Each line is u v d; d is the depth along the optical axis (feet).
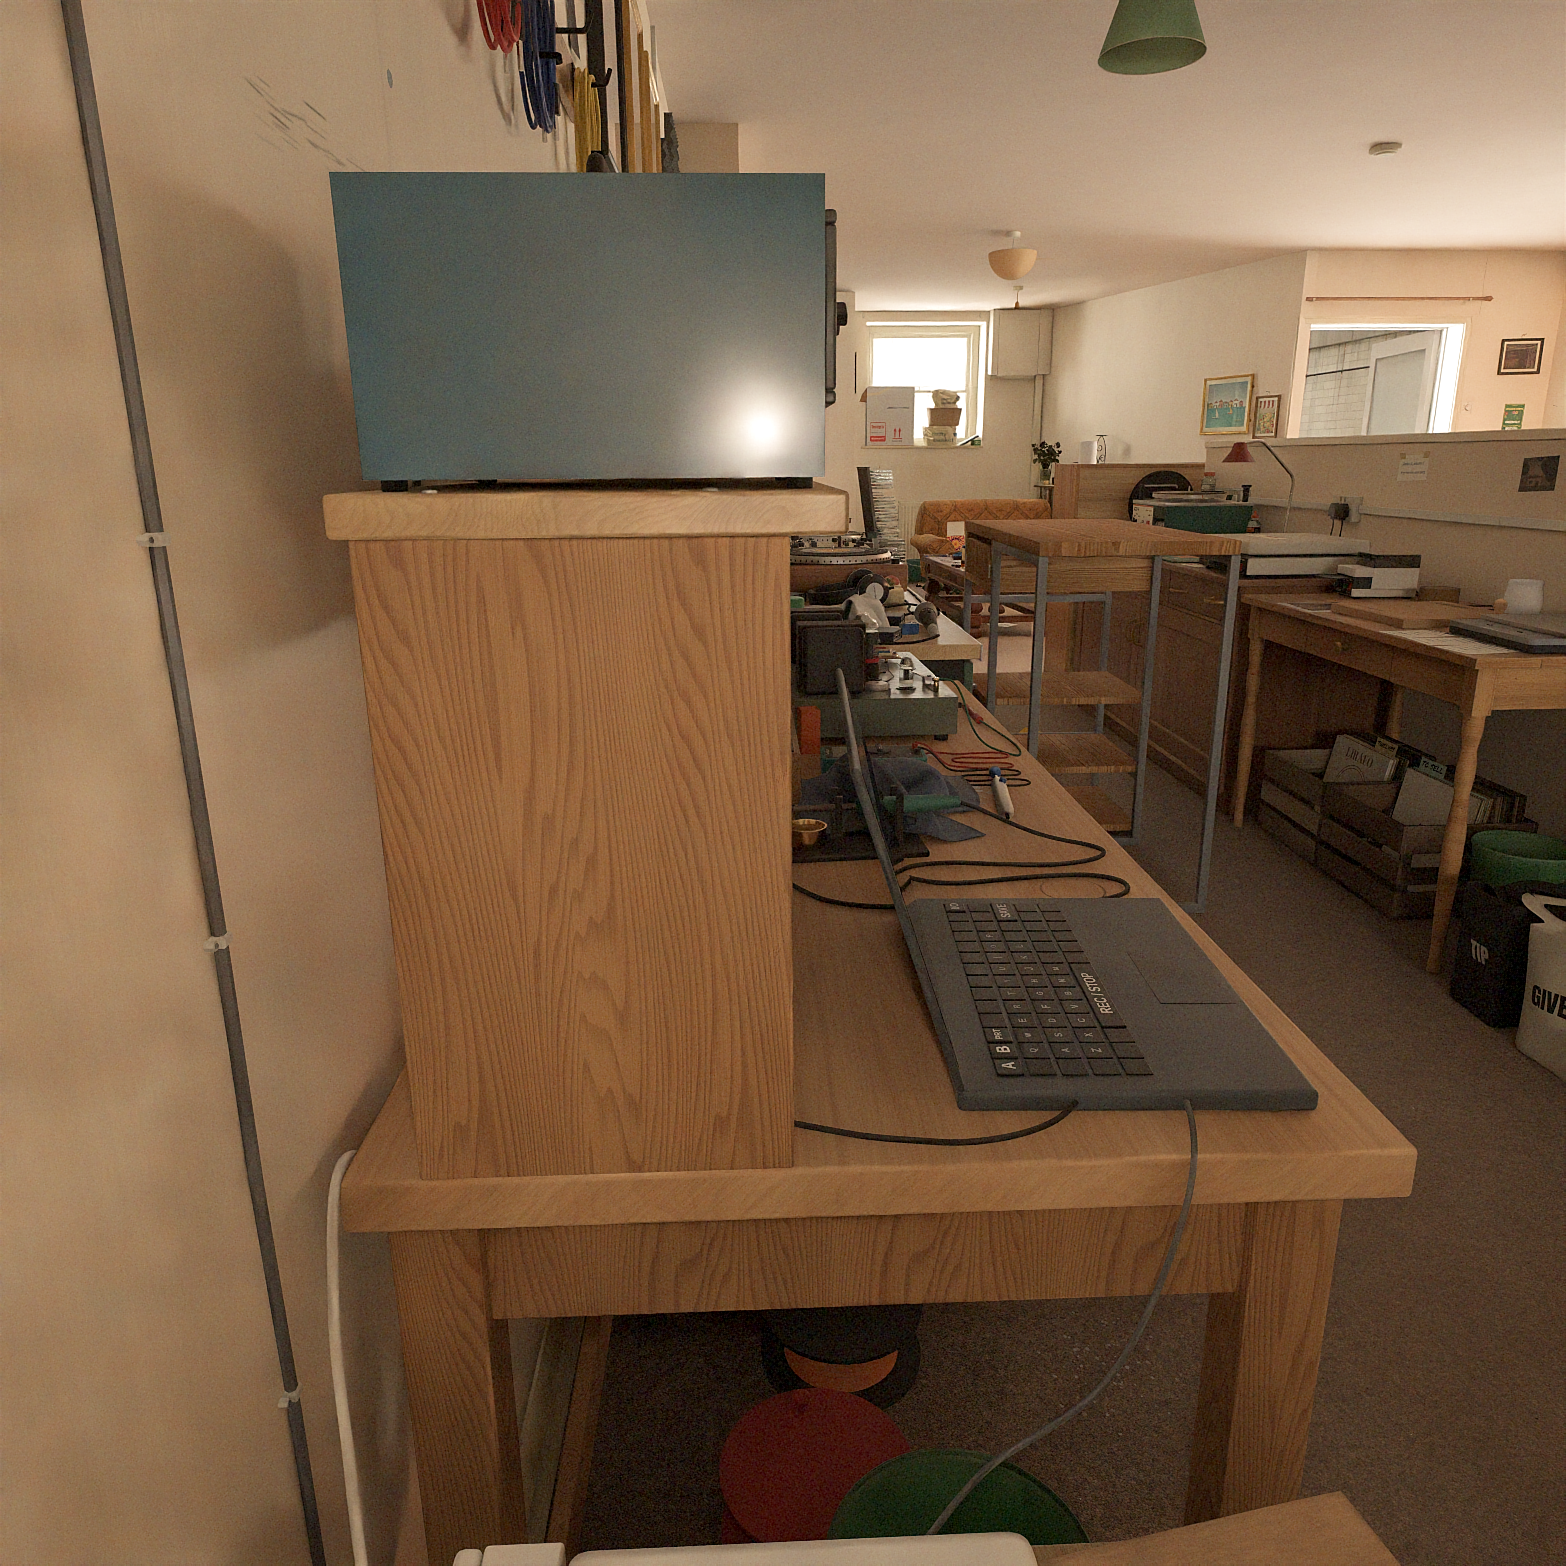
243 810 1.942
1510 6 11.460
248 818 1.961
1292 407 25.915
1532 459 10.107
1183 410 29.428
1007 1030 2.574
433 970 2.033
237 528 1.939
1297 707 12.269
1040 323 34.733
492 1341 2.375
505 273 1.824
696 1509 4.314
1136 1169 2.210
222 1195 1.839
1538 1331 5.158
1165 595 13.966
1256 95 14.239
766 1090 2.130
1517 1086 7.155
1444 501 11.390
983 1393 4.839
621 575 1.855
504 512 1.816
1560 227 22.716
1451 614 9.585
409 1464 2.794
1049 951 2.991
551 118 4.417
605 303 1.843
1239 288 27.084
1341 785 10.617
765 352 1.875
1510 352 25.851
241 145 1.983
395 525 1.814
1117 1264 2.409
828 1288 2.393
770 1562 1.490
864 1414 4.377
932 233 22.866
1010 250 22.495
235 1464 1.867
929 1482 3.580
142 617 1.628
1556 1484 4.392
